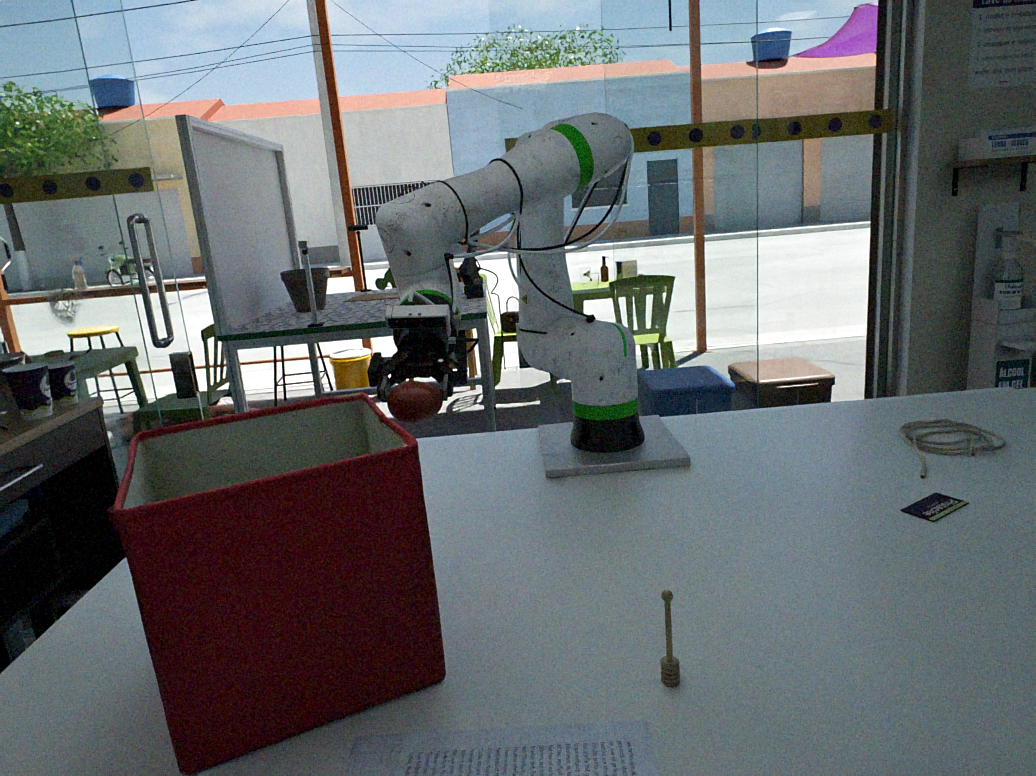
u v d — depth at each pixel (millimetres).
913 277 2130
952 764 615
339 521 688
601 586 944
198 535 632
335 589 699
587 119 1274
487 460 1450
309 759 682
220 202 3222
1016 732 644
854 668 746
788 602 873
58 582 1781
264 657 679
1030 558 926
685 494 1209
